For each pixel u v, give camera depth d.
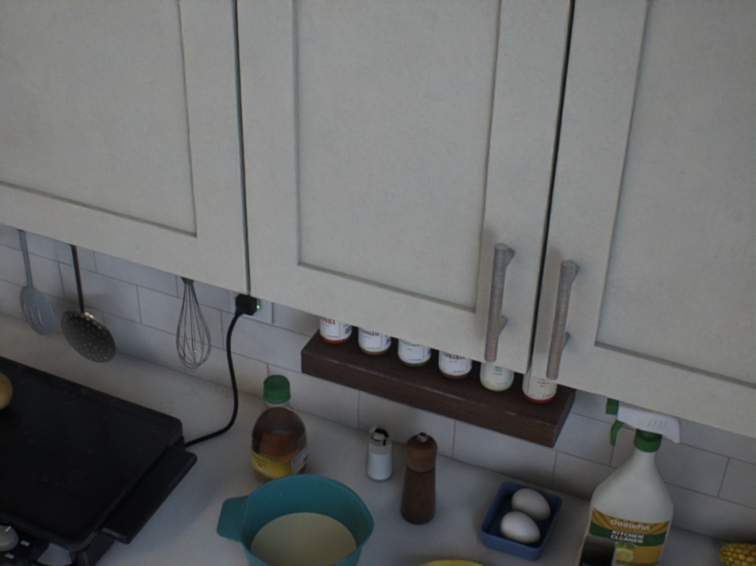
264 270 1.164
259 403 1.738
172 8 1.046
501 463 1.609
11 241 1.803
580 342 1.046
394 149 1.028
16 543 1.419
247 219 1.137
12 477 1.509
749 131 0.877
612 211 0.959
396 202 1.058
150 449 1.563
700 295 0.974
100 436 1.582
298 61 1.020
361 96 1.012
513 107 0.946
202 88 1.073
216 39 1.035
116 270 1.732
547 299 1.036
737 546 1.457
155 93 1.110
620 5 0.860
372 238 1.093
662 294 0.990
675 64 0.874
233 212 1.140
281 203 1.107
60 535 1.426
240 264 1.174
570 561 1.483
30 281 1.736
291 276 1.153
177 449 1.559
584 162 0.946
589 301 1.017
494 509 1.540
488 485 1.600
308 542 1.444
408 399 1.477
